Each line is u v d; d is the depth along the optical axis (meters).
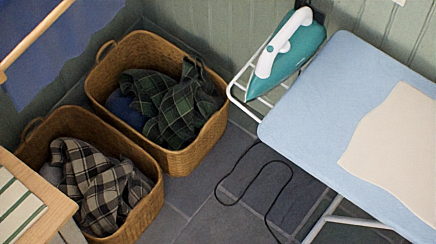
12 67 1.626
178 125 2.548
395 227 1.682
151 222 2.596
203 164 2.698
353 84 1.835
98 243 2.347
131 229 2.412
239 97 2.792
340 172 1.735
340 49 1.878
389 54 1.955
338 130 1.782
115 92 2.740
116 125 2.562
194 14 2.516
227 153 2.715
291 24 1.767
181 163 2.528
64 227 1.756
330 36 2.073
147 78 2.673
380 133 1.775
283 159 2.702
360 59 1.865
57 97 2.630
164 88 2.671
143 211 2.398
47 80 1.788
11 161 1.736
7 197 1.692
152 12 2.726
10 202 1.686
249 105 2.789
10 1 1.491
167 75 2.831
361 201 1.706
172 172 2.631
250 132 2.751
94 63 2.716
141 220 2.441
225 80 2.754
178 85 2.597
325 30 1.865
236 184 2.663
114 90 2.780
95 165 2.572
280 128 1.786
